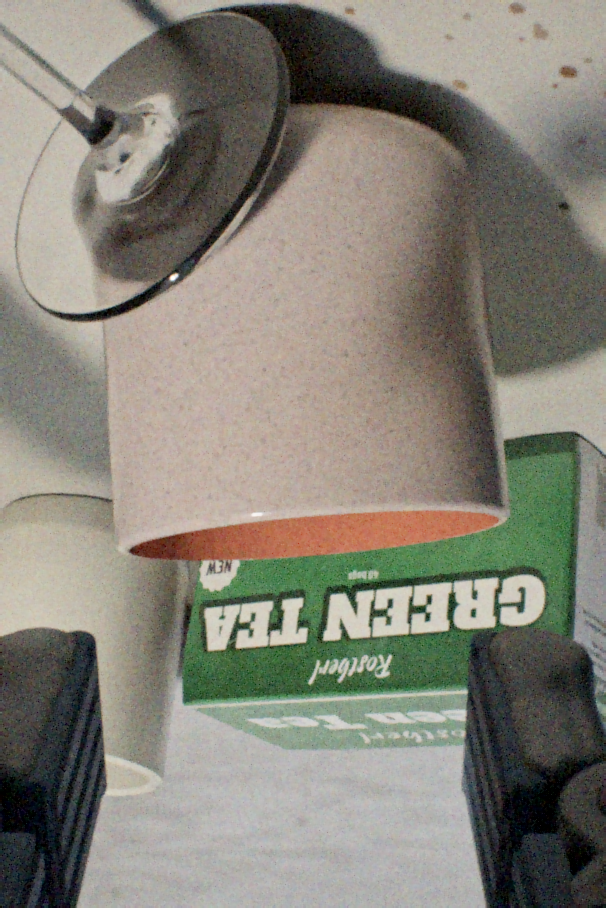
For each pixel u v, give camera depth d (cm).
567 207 32.0
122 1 27.7
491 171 31.2
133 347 27.1
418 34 27.5
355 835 55.5
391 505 25.3
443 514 31.4
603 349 37.7
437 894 52.9
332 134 26.3
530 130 29.8
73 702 15.2
